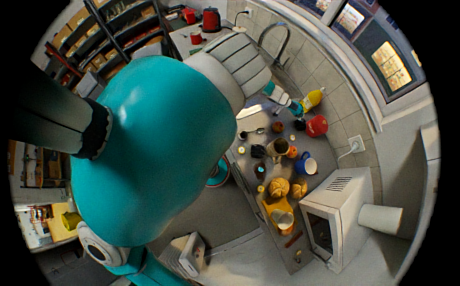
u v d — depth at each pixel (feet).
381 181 0.883
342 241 0.899
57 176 3.100
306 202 1.604
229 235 4.437
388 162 0.725
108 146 0.169
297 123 1.858
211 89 0.231
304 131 2.002
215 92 0.237
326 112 1.785
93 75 2.825
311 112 2.071
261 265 2.410
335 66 1.100
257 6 1.379
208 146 0.282
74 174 0.171
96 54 2.956
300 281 1.312
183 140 0.229
